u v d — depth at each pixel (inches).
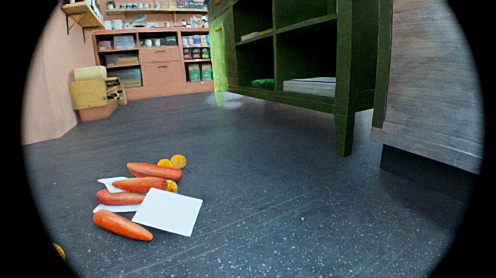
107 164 28.60
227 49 56.17
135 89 105.20
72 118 54.37
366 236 14.13
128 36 100.54
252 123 46.49
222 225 16.40
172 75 112.69
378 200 17.97
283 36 36.13
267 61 56.06
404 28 16.71
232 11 48.32
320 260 12.64
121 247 14.04
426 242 12.55
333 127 40.31
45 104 40.69
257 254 13.50
